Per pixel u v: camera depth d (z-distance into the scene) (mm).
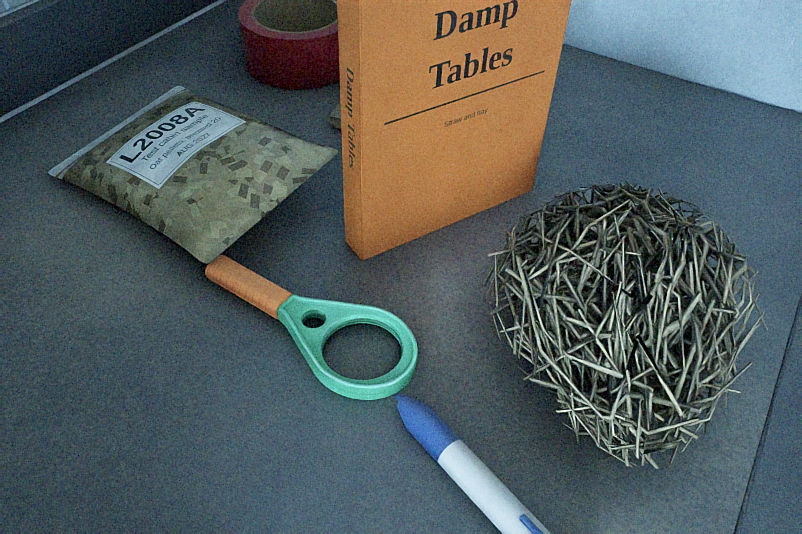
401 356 417
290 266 474
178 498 356
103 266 469
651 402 345
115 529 344
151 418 389
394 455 377
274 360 419
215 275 450
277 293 438
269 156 490
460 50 408
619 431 356
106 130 579
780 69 617
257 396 401
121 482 362
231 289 446
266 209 470
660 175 557
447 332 438
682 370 354
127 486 360
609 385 346
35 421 385
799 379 619
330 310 433
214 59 664
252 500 357
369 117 402
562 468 374
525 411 399
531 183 532
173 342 426
